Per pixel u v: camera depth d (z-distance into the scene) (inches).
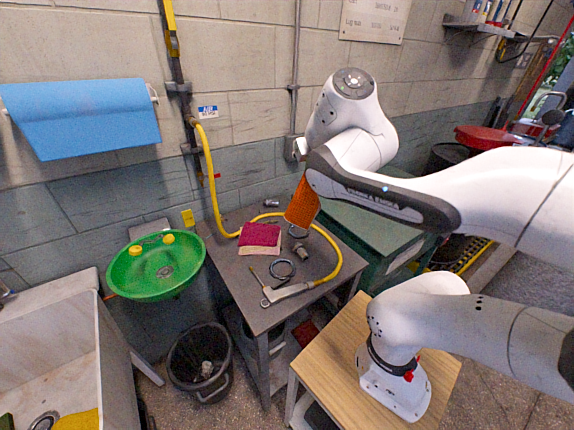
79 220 30.24
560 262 8.51
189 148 32.29
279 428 45.45
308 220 30.64
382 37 43.19
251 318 27.15
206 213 41.20
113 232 33.57
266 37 31.92
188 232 34.03
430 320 15.98
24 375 31.19
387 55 46.54
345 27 37.76
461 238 68.67
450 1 48.87
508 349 12.26
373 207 13.22
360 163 14.70
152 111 24.37
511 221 9.05
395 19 42.74
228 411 47.27
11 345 28.51
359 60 43.17
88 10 21.55
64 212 28.81
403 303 17.51
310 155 15.35
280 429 45.34
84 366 34.03
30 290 30.40
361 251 40.71
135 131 24.41
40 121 19.91
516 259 50.18
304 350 28.96
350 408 24.37
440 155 64.88
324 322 63.75
